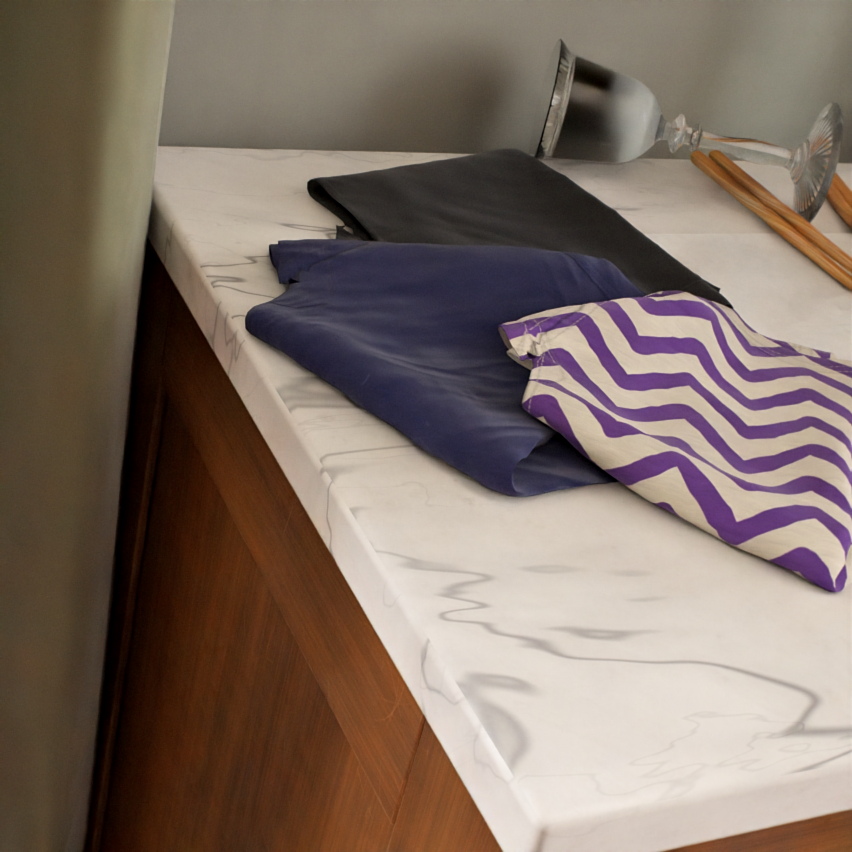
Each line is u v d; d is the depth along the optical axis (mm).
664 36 962
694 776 495
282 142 895
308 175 834
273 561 693
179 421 825
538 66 937
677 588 581
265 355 662
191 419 787
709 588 586
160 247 770
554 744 494
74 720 873
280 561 685
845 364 759
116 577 939
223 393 740
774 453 663
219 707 795
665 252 804
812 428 687
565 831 469
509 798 480
